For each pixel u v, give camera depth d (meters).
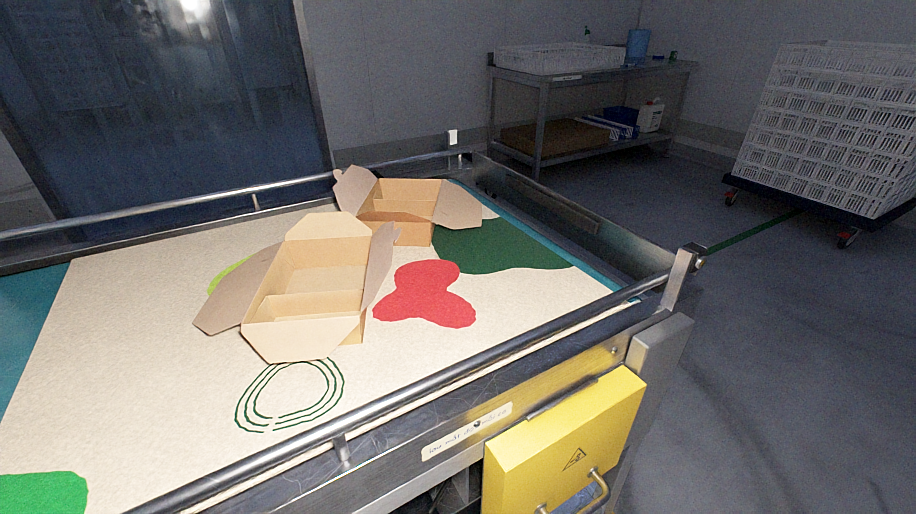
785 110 2.405
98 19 4.954
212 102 5.634
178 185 3.168
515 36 3.190
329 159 2.888
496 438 0.470
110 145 4.058
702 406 1.432
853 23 2.541
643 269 0.654
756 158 2.731
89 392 0.453
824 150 2.305
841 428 1.358
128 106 4.620
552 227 0.826
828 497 1.168
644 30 3.475
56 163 3.602
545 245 0.736
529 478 0.478
